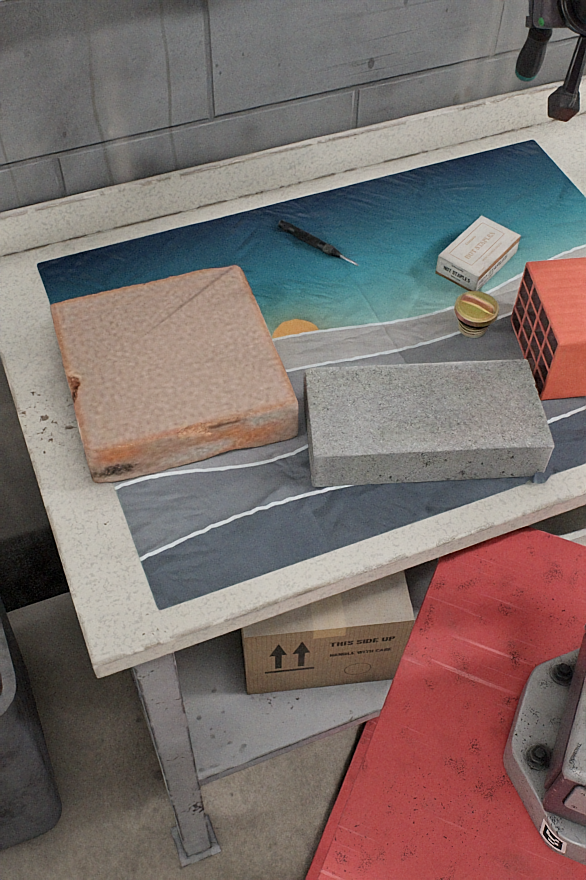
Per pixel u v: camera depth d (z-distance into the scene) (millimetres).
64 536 994
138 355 1062
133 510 1013
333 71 1249
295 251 1256
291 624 1462
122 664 927
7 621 1651
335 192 1329
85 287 1211
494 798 995
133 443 991
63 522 1004
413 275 1232
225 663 1658
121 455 998
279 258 1247
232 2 1123
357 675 1611
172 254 1249
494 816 984
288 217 1296
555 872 952
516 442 1003
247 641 1459
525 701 1011
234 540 993
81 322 1092
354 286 1218
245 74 1203
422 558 1003
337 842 967
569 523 1833
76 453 1057
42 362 1136
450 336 1168
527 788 967
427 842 968
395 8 1212
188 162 1271
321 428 1011
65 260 1240
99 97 1150
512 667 1082
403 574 1516
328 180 1345
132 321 1093
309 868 1635
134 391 1031
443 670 1079
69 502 1019
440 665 1082
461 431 1011
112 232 1275
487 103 1361
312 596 972
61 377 1123
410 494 1029
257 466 1049
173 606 947
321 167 1335
